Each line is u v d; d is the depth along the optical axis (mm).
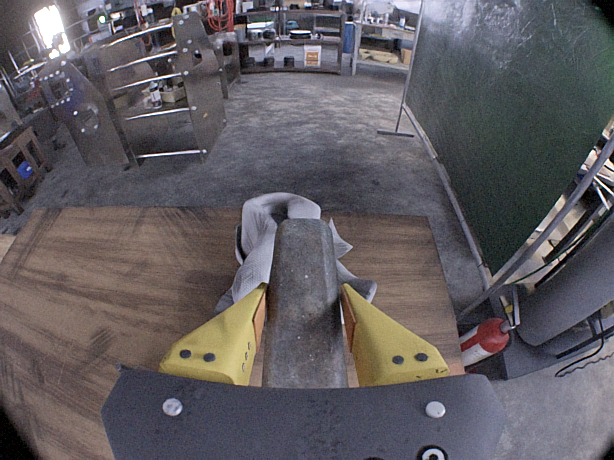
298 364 130
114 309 279
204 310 295
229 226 382
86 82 1217
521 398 842
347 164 1880
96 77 1667
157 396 56
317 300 137
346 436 51
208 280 322
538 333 791
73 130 1509
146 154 1787
